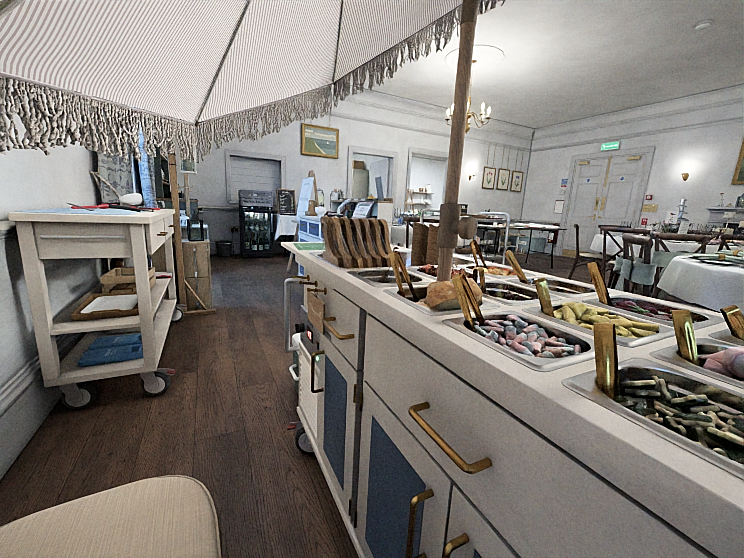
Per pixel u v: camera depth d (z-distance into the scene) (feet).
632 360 1.257
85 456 3.962
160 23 1.992
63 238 4.182
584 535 0.920
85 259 6.651
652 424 0.868
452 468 1.431
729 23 11.920
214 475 3.785
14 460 3.846
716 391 1.092
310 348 3.554
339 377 2.675
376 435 2.098
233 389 5.527
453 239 2.326
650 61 15.043
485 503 1.261
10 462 3.771
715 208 18.027
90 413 4.739
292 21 2.977
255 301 10.463
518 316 1.751
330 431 2.963
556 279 2.812
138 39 1.946
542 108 22.365
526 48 14.450
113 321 4.812
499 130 26.611
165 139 2.658
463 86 2.136
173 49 2.231
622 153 22.424
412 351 1.674
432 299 1.818
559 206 26.610
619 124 22.544
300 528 3.218
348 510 2.650
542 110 22.787
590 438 0.885
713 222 18.336
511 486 1.144
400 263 2.190
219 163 18.174
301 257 3.580
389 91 20.630
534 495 1.061
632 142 21.914
